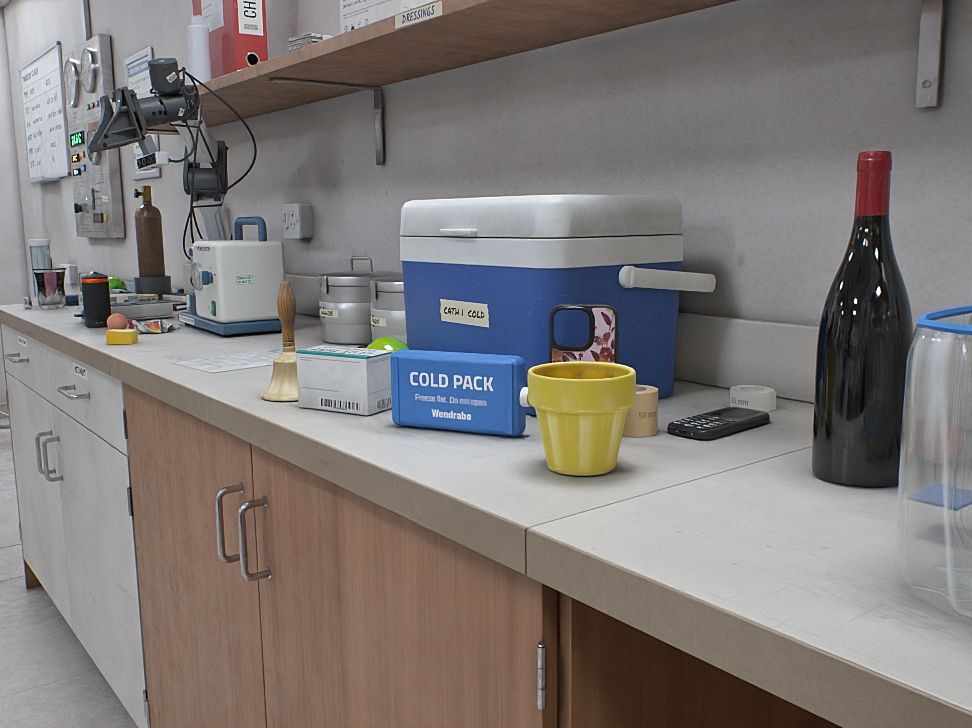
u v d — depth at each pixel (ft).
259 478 3.891
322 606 3.513
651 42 4.341
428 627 2.884
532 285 3.497
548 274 3.454
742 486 2.644
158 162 5.766
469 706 2.739
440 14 4.123
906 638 1.690
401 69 5.573
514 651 2.522
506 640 2.547
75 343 6.086
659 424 3.438
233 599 4.315
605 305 3.110
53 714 6.868
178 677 5.194
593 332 3.130
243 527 3.799
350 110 6.713
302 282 7.514
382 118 6.366
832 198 3.669
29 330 7.327
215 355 5.347
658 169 4.389
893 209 3.470
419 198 6.096
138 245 9.184
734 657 1.810
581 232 3.475
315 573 3.532
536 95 5.042
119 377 5.286
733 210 4.063
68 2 12.718
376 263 6.645
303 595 3.648
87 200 12.435
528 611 2.450
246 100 6.921
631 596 2.029
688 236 4.285
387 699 3.161
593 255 3.525
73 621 7.470
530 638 2.456
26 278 17.083
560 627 2.450
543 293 3.474
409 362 3.367
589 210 3.493
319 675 3.605
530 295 3.513
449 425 3.336
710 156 4.133
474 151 5.552
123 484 5.722
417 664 2.966
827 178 3.678
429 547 2.827
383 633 3.133
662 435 3.267
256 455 3.891
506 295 3.634
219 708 4.657
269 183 7.990
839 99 3.600
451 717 2.829
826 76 3.634
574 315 3.514
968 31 3.184
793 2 3.716
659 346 3.848
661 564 2.063
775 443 3.132
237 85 6.144
